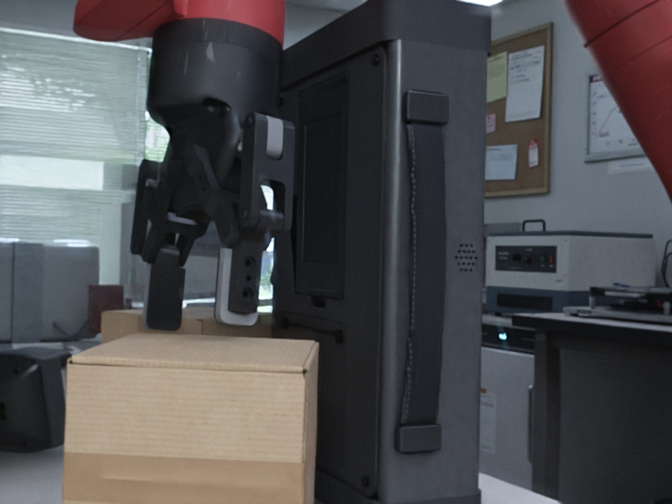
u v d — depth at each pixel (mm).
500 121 3647
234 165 468
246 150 436
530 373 2625
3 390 613
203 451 370
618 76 720
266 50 482
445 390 481
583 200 3226
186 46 467
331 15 6102
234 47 468
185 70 465
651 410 2750
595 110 3178
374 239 480
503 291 2913
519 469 2659
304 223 579
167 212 514
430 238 460
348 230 512
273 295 628
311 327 560
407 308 471
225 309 437
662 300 2143
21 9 5116
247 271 439
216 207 450
